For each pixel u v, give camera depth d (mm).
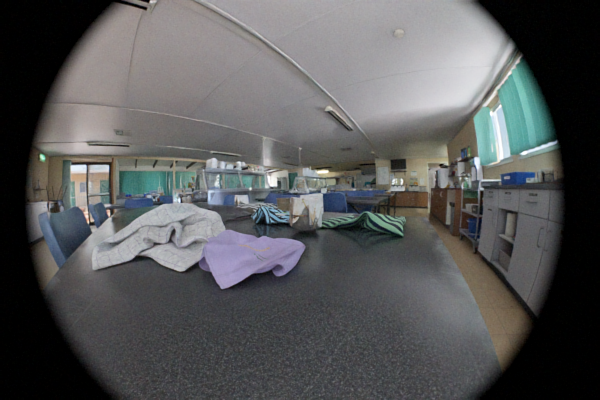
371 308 126
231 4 707
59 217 214
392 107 2422
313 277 194
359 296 147
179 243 244
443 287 129
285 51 1337
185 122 2763
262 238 311
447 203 2688
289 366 75
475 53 746
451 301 105
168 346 74
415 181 6487
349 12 814
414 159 6567
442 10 509
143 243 230
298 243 296
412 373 54
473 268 1125
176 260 202
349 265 221
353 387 56
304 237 376
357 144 5047
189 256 228
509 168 1097
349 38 1114
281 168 10673
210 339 91
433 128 2995
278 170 11454
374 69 1532
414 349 71
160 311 108
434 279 149
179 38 903
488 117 1335
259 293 160
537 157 577
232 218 643
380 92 2021
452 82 1346
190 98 1984
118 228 397
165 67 1212
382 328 99
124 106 1607
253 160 7607
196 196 3293
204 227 329
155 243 261
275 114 2930
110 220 529
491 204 1070
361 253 262
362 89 2010
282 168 10729
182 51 1075
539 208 392
